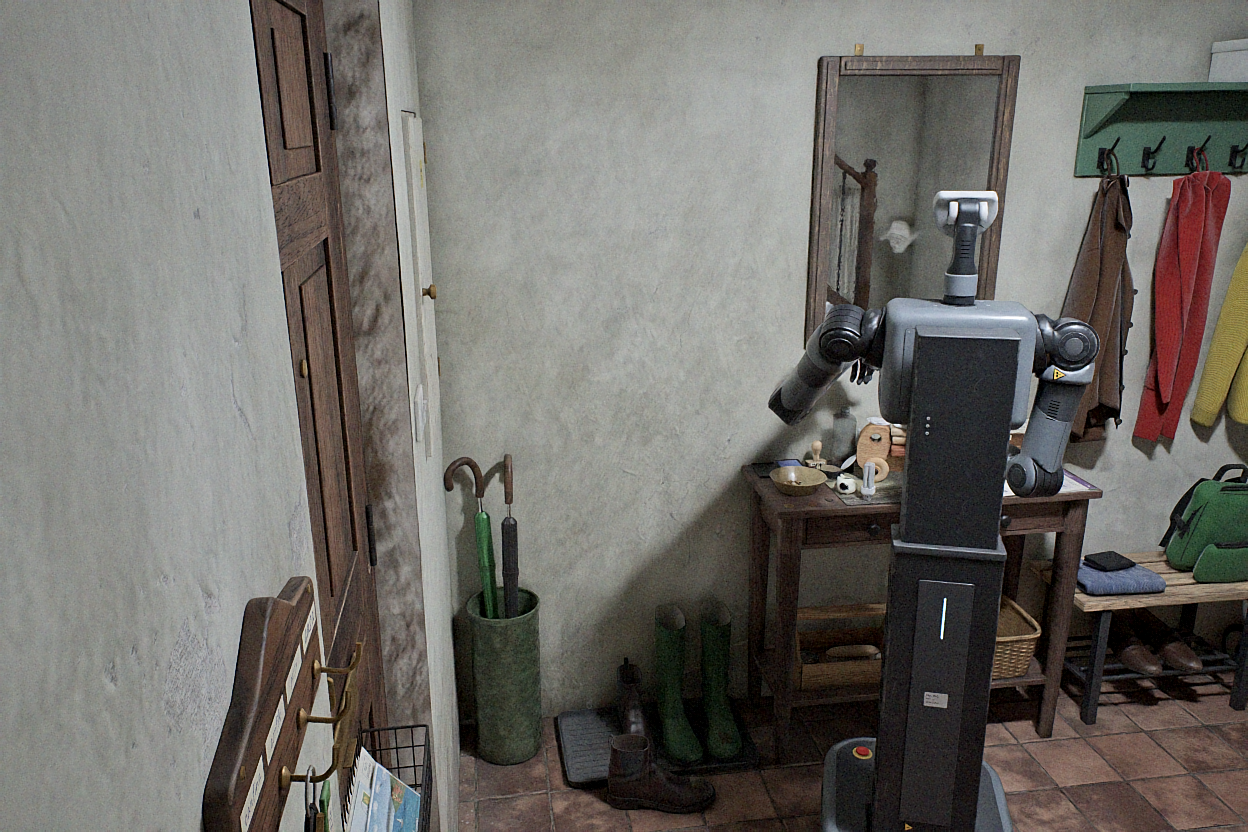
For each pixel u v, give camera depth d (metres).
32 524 0.275
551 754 2.823
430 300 2.227
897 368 1.948
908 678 1.995
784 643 2.652
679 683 2.844
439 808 1.887
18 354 0.272
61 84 0.311
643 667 3.002
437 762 1.895
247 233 0.551
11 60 0.278
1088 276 2.710
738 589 2.974
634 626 2.957
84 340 0.318
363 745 1.443
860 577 3.029
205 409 0.451
